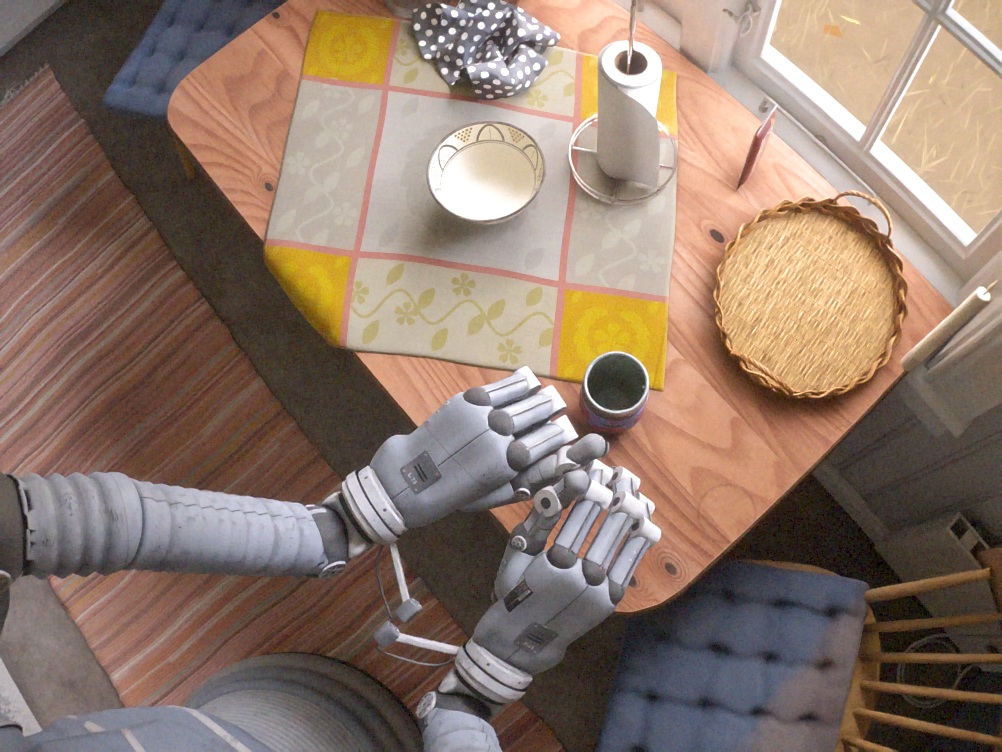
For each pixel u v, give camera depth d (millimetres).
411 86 1254
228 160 1248
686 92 1215
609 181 1183
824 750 1179
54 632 1826
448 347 1135
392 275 1170
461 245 1174
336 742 1435
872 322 1092
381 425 1900
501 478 868
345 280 1174
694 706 1228
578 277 1147
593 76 1233
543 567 849
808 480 1789
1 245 2129
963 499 1278
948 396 1097
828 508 1768
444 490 887
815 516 1766
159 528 692
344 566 921
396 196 1203
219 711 1419
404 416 1121
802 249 1130
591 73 1235
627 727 1220
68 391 1985
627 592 1033
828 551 1743
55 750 817
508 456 861
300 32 1307
